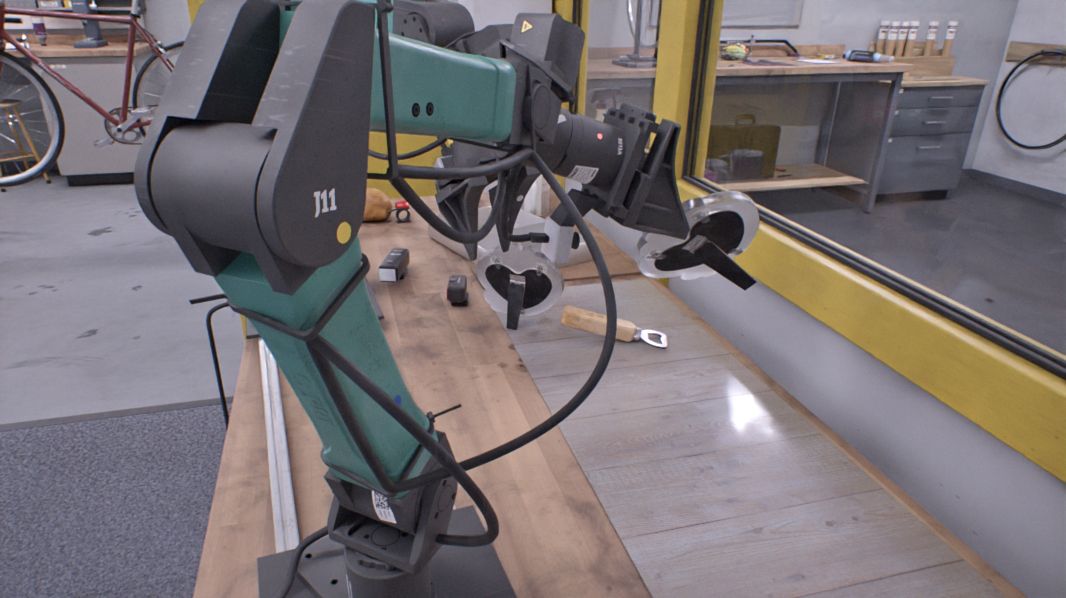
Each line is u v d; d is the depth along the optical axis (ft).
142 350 8.724
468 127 1.523
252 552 2.100
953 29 14.695
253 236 1.016
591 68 11.995
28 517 5.970
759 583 2.000
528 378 3.052
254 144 1.009
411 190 1.234
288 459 2.413
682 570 2.042
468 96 1.499
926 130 14.408
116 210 14.160
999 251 12.330
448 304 3.762
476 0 6.029
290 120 0.983
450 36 2.473
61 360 8.475
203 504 6.137
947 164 14.894
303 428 2.693
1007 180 16.161
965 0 15.154
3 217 13.673
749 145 13.885
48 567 5.459
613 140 2.010
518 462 2.510
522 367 3.141
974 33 15.540
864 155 14.689
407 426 1.188
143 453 6.801
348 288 1.206
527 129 1.739
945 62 14.869
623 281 4.067
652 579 2.010
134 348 8.771
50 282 10.699
